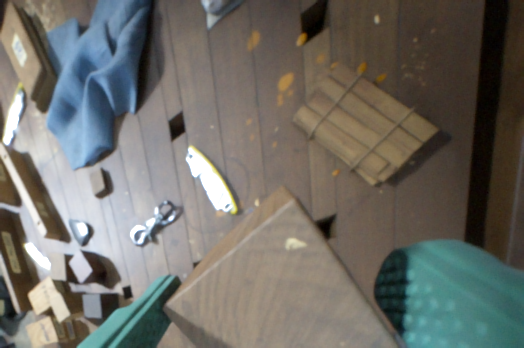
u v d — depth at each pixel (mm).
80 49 277
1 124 433
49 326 453
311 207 235
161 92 274
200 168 273
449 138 179
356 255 228
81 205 391
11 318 2166
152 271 357
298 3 198
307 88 210
